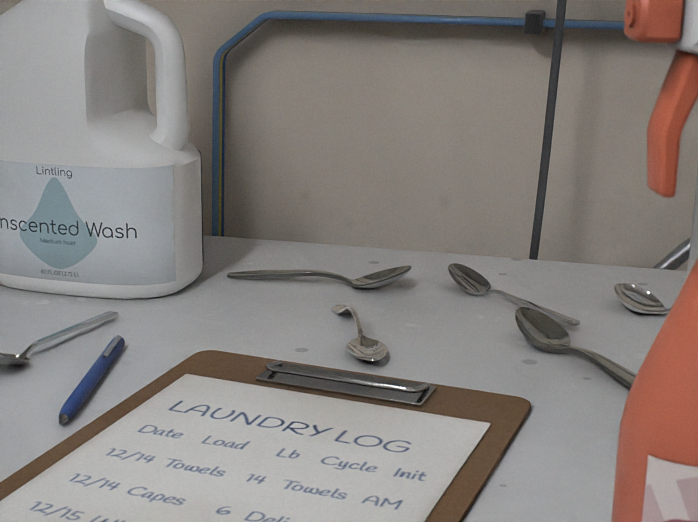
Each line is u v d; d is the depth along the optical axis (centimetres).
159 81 89.8
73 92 87.0
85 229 89.7
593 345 82.8
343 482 60.5
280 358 79.4
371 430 66.9
